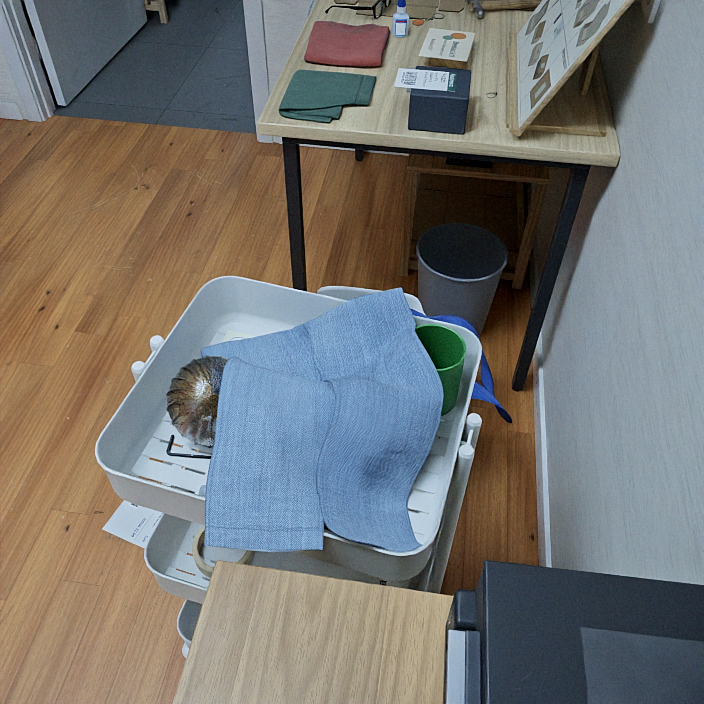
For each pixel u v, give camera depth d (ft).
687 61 3.232
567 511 4.499
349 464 2.588
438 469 2.867
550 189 6.738
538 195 6.187
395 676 1.994
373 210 7.901
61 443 5.680
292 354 3.224
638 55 4.106
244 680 1.982
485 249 6.293
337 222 7.741
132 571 4.939
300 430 2.535
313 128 4.393
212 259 7.284
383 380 2.846
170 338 3.004
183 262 7.246
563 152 4.250
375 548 2.336
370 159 8.623
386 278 7.108
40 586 4.857
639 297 3.528
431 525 2.680
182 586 3.209
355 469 2.602
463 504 5.334
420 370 2.800
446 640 2.003
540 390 5.820
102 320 6.652
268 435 2.481
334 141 4.439
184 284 7.014
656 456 3.018
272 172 8.405
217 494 2.444
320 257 7.325
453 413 3.066
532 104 4.214
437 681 1.986
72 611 4.739
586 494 4.087
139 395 2.850
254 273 7.140
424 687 1.974
